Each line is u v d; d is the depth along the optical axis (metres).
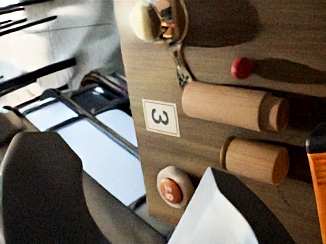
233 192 0.133
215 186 0.135
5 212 0.081
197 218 0.142
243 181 0.443
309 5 0.313
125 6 0.476
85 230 0.085
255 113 0.352
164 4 0.400
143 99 0.514
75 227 0.085
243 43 0.379
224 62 0.404
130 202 1.072
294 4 0.324
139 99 0.520
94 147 1.250
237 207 0.121
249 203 0.128
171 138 0.503
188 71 0.443
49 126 1.306
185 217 0.162
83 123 1.349
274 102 0.347
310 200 0.384
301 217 0.399
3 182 0.092
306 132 0.363
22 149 0.113
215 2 0.384
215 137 0.450
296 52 0.341
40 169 0.104
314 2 0.309
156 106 0.501
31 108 1.340
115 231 0.932
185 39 0.430
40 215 0.084
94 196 1.021
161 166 0.538
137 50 0.490
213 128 0.448
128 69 0.514
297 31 0.332
